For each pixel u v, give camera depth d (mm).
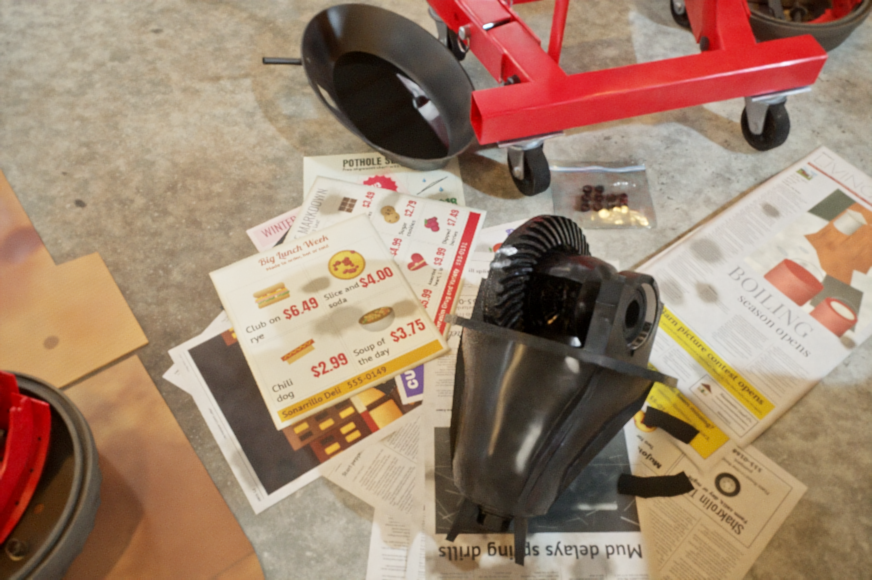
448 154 1305
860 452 1010
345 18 1442
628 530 946
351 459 998
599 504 964
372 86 1406
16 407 948
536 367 835
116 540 933
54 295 1137
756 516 959
